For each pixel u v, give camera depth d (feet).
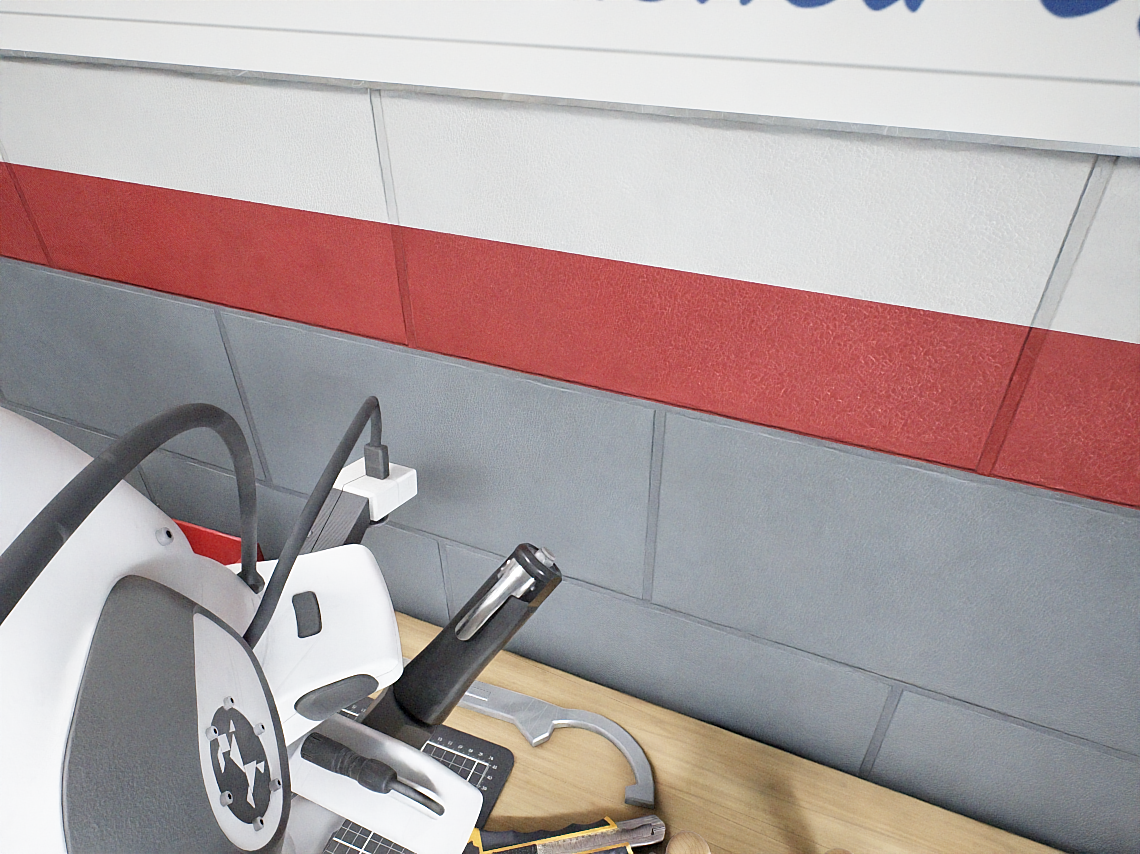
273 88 1.687
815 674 2.000
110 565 0.739
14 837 0.537
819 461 1.641
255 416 2.381
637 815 2.018
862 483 1.627
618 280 1.599
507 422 1.954
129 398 2.620
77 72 1.897
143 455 0.459
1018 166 1.199
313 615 1.029
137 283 2.258
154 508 0.870
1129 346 1.275
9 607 0.347
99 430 2.824
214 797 0.628
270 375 2.240
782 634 1.969
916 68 1.171
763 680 2.094
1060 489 1.458
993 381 1.398
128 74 1.834
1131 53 1.060
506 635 1.363
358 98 1.614
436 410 2.036
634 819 1.965
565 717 2.221
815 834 1.972
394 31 1.483
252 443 2.468
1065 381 1.347
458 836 1.164
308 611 1.033
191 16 1.654
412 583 2.535
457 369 1.924
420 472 2.204
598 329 1.686
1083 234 1.214
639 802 2.023
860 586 1.781
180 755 0.612
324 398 2.198
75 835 0.545
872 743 2.055
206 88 1.762
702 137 1.371
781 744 2.213
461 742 2.187
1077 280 1.253
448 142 1.584
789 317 1.490
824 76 1.227
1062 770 1.837
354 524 1.240
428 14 1.437
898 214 1.308
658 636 2.173
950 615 1.722
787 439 1.643
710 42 1.268
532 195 1.572
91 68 1.871
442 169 1.625
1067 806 1.893
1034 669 1.709
